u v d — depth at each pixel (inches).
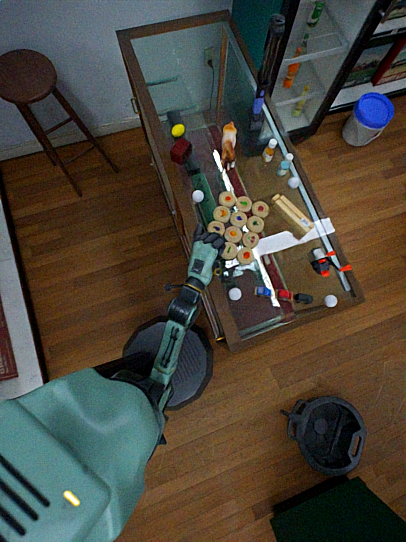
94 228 74.45
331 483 63.40
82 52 58.61
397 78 86.74
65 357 66.81
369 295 76.10
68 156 78.52
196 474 63.40
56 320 68.54
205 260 28.33
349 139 85.26
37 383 60.81
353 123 80.75
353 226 80.40
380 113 78.41
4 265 65.88
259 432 66.36
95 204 75.96
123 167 79.05
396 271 78.28
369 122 76.42
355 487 59.06
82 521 6.76
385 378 71.43
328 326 73.31
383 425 68.84
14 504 6.35
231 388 68.07
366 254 78.74
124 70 65.38
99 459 11.64
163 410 17.83
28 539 6.08
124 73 66.06
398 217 82.17
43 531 6.29
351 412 63.17
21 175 76.20
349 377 70.80
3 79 49.21
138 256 73.64
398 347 73.49
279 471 64.84
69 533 6.49
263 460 65.08
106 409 12.85
